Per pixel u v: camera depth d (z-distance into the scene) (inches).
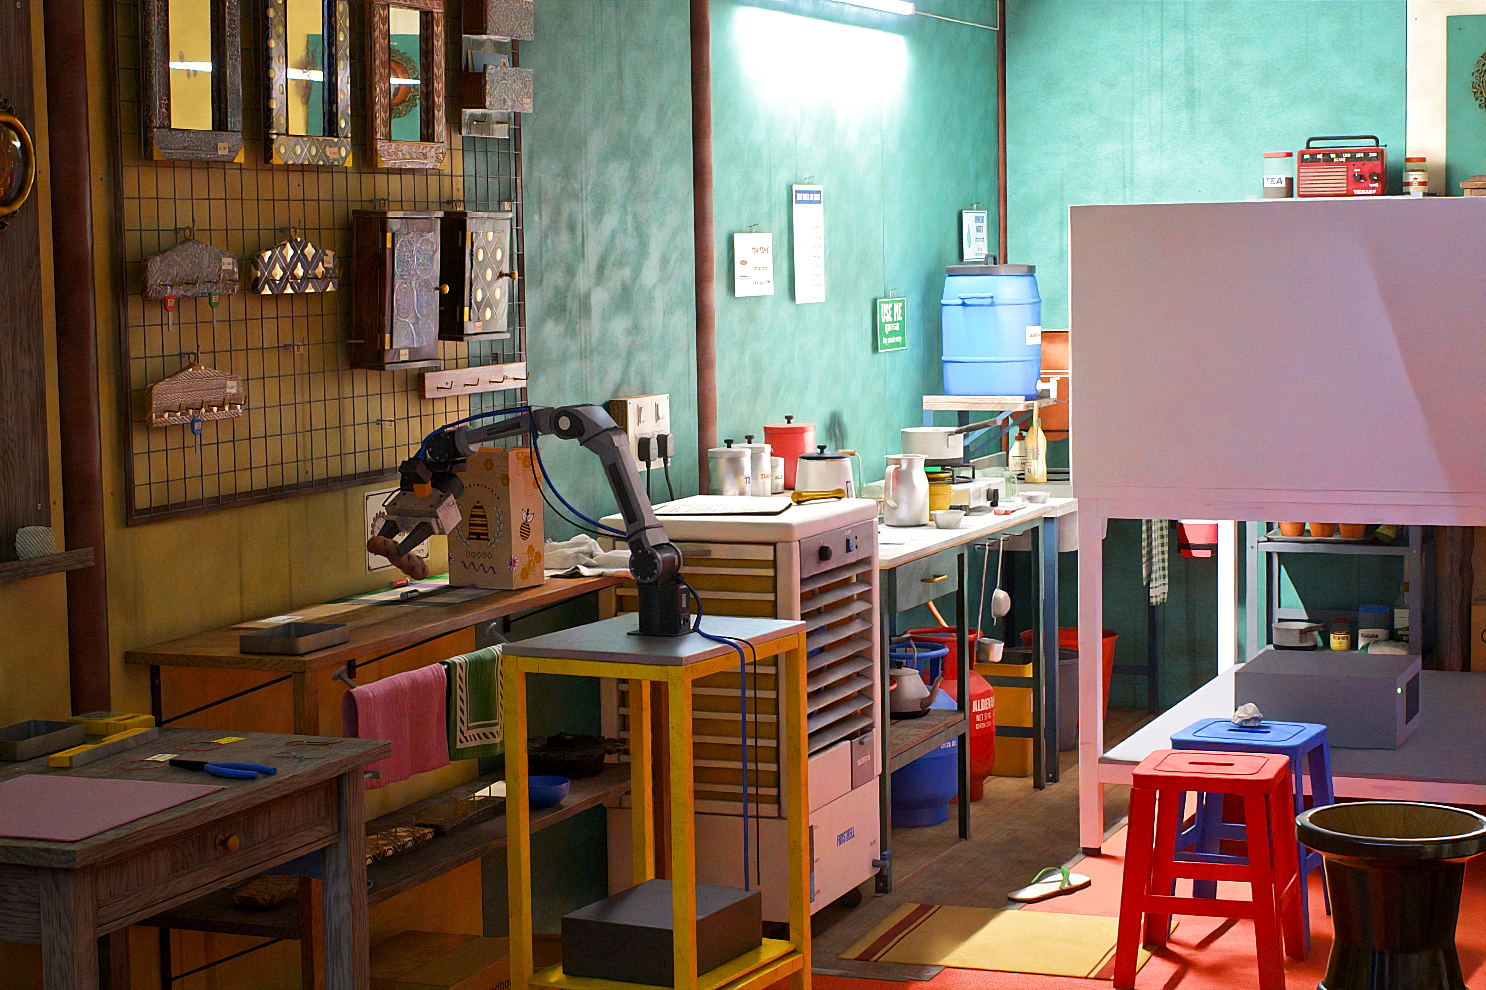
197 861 143.66
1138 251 252.58
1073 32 335.77
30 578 164.21
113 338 171.44
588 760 215.72
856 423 295.56
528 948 187.08
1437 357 243.49
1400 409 245.10
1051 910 239.67
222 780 147.08
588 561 211.20
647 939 184.98
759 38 268.20
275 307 188.60
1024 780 296.71
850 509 233.73
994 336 308.18
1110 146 335.35
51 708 166.34
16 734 158.99
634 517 188.56
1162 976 217.81
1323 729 231.74
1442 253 242.52
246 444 185.59
